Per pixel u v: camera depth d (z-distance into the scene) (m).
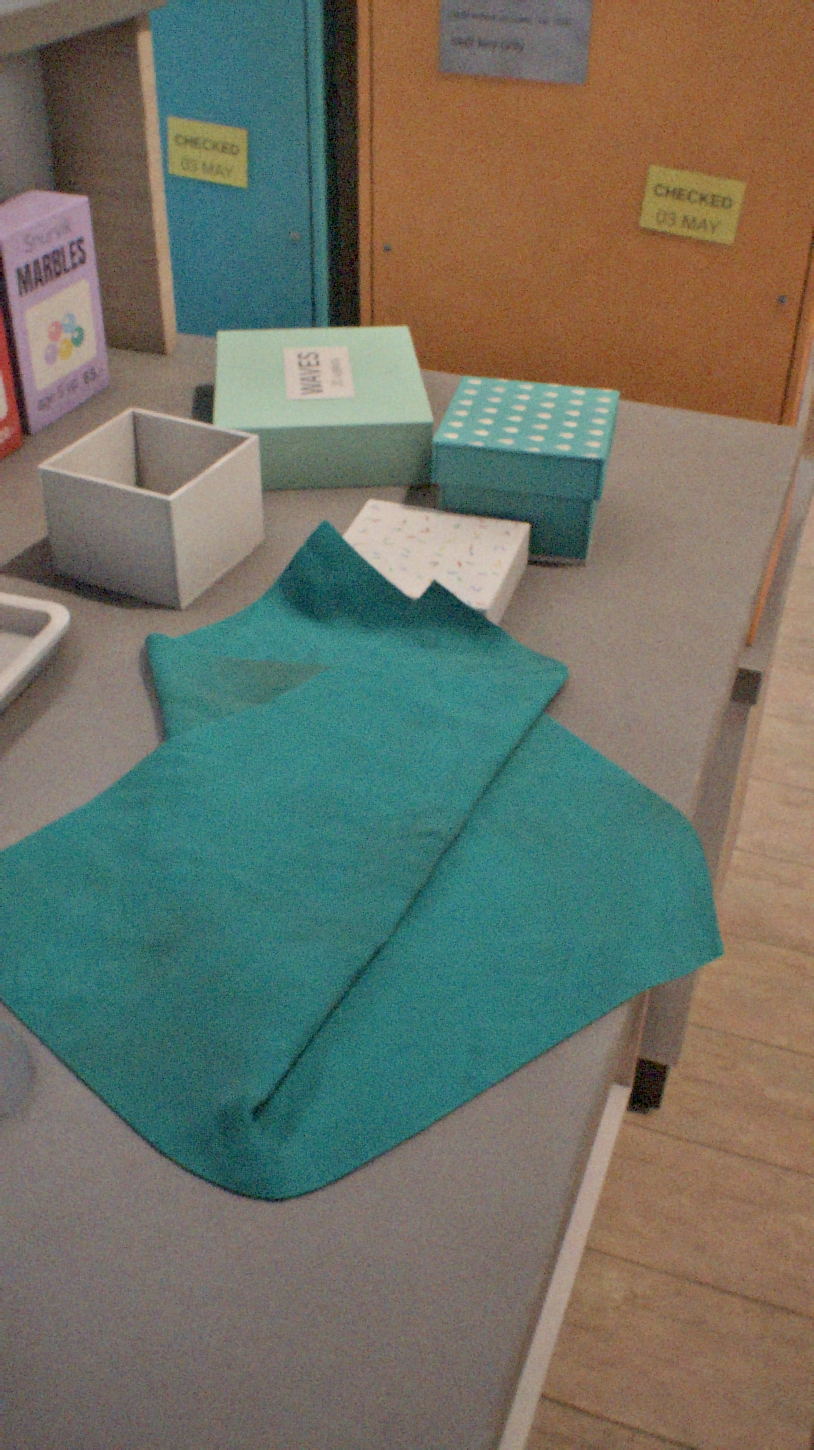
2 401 0.897
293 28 0.993
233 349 0.957
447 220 1.036
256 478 0.795
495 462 0.772
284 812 0.615
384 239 1.062
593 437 0.779
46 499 0.761
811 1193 1.430
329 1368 0.410
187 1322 0.422
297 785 0.631
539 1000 0.530
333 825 0.609
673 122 0.939
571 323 1.048
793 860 1.855
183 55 1.033
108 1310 0.424
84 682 0.703
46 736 0.665
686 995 1.375
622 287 1.018
